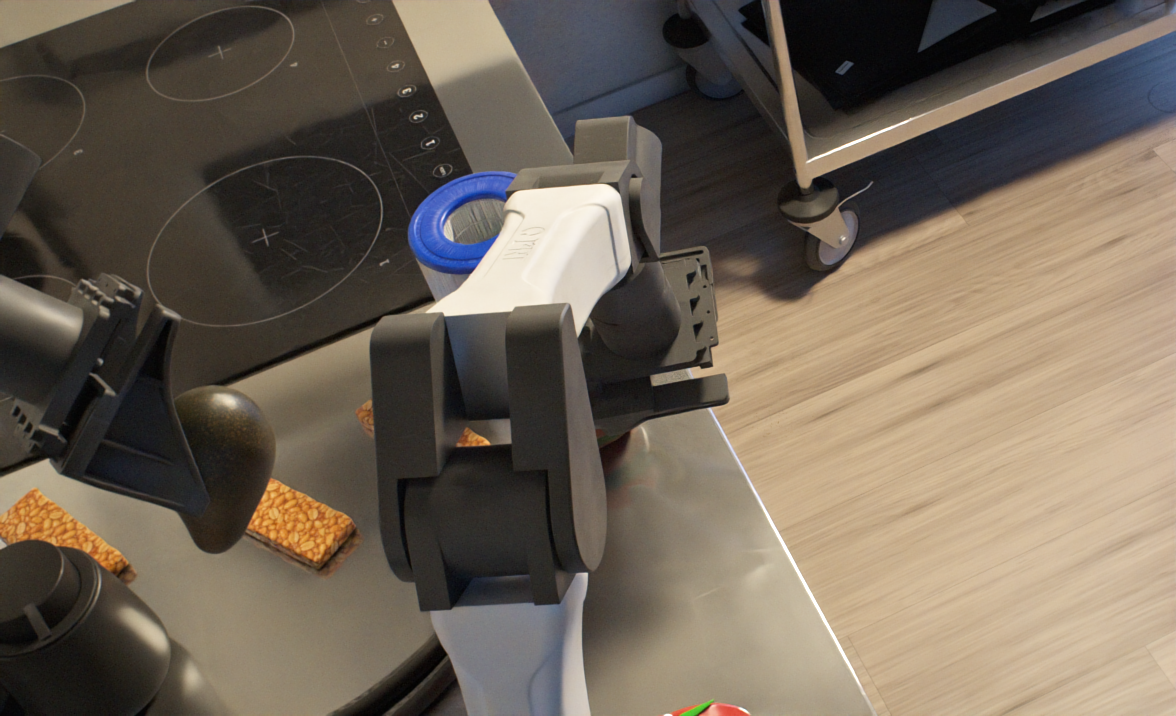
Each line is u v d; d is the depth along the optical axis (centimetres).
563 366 70.3
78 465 81.7
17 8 169.8
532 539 70.5
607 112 277.0
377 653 109.2
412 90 150.2
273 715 106.9
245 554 116.4
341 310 131.5
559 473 70.1
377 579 113.3
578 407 72.3
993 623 201.7
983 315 236.8
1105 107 263.9
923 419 225.1
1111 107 263.8
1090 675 195.1
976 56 239.1
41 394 83.2
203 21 162.6
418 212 118.2
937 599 205.2
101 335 82.9
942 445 221.6
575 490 70.8
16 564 101.3
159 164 147.8
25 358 81.8
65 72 159.8
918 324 237.3
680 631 107.1
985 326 235.3
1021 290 239.1
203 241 139.7
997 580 205.9
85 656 101.8
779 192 235.0
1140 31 238.2
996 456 219.1
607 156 98.8
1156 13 239.2
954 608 203.9
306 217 140.0
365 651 109.4
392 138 145.8
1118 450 217.1
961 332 235.1
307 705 107.1
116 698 104.9
